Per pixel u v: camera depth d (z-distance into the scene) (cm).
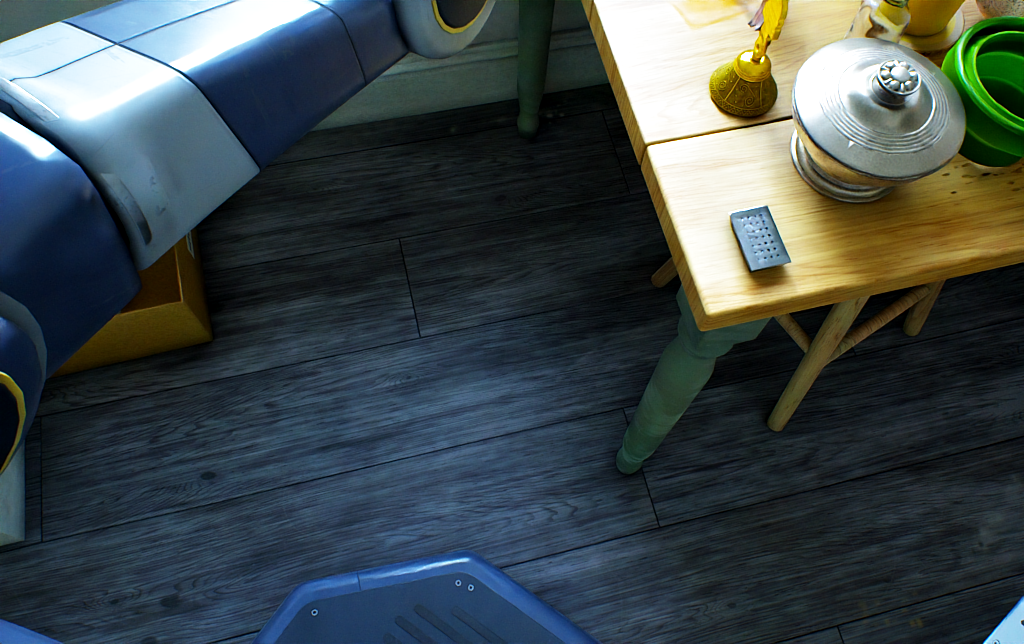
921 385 140.5
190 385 133.5
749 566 126.4
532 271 145.4
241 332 137.6
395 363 136.8
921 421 137.8
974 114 62.7
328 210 148.2
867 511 131.0
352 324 139.3
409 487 128.5
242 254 143.6
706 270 63.0
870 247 64.6
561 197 152.2
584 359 139.0
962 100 63.2
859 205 66.2
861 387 139.7
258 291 140.9
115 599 119.6
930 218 66.0
